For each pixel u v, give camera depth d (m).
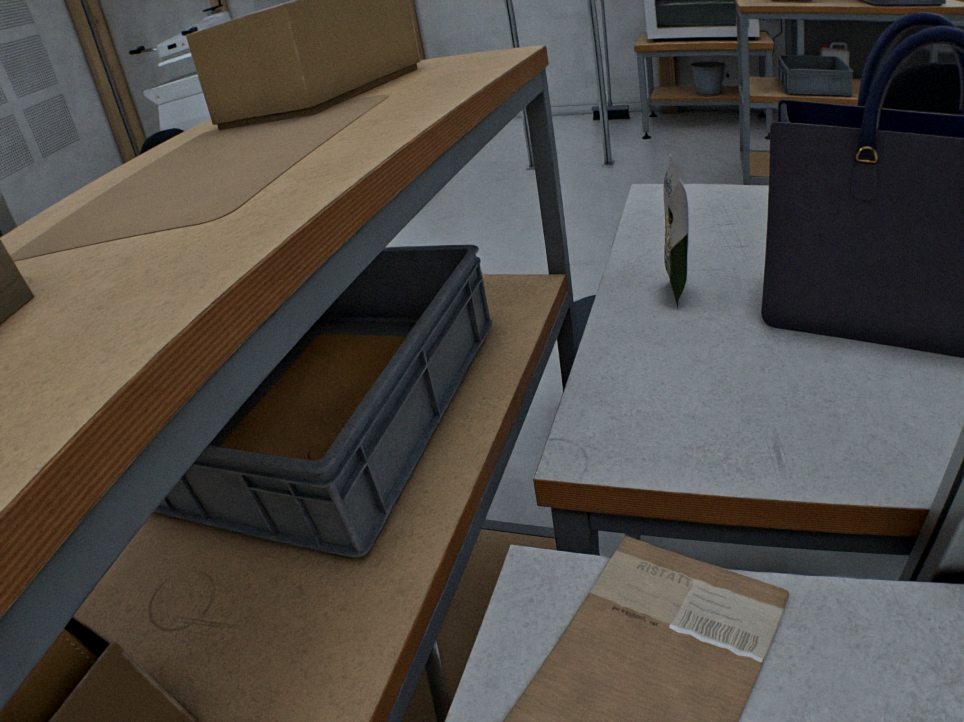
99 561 0.221
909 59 3.479
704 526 0.600
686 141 3.781
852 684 0.388
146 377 0.239
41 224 0.519
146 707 0.395
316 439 0.682
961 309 0.608
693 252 0.937
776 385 0.663
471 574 1.291
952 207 0.561
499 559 1.311
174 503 0.635
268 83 0.606
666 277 0.888
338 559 0.572
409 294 0.853
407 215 0.456
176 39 4.113
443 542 0.571
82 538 0.213
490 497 0.669
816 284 0.686
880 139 0.564
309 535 0.577
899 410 0.595
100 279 0.338
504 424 0.700
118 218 0.447
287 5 0.543
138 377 0.235
